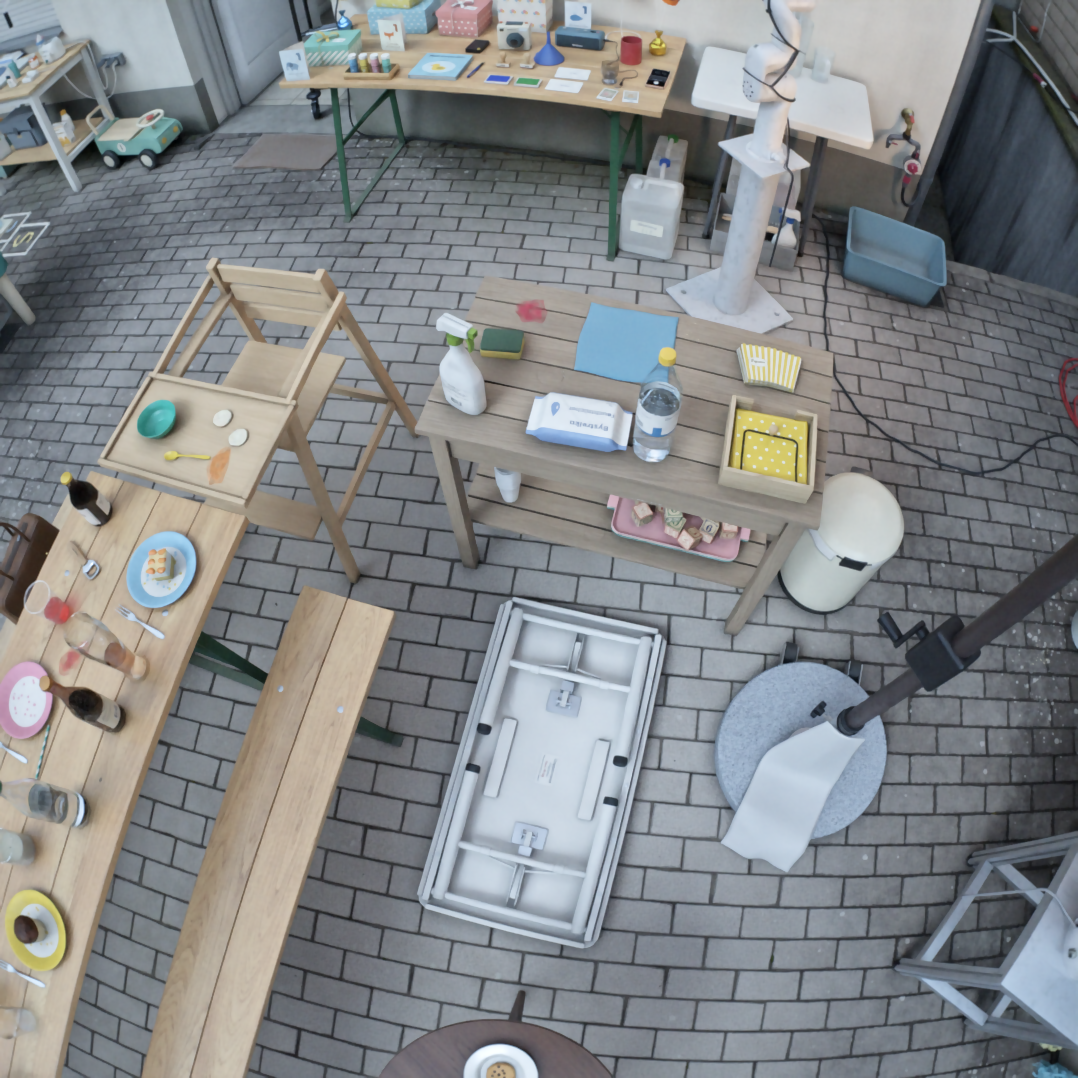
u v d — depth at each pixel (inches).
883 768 74.35
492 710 78.78
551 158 127.94
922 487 93.82
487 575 90.15
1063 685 79.41
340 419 101.54
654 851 74.58
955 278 112.99
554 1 99.20
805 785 73.95
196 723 82.22
